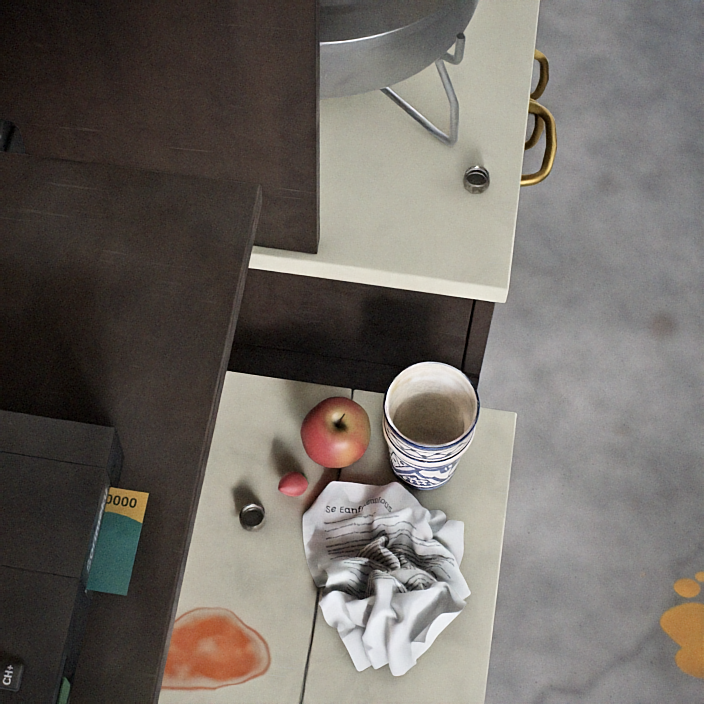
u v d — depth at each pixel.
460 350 1.381
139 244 0.822
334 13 1.125
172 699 1.213
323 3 1.129
